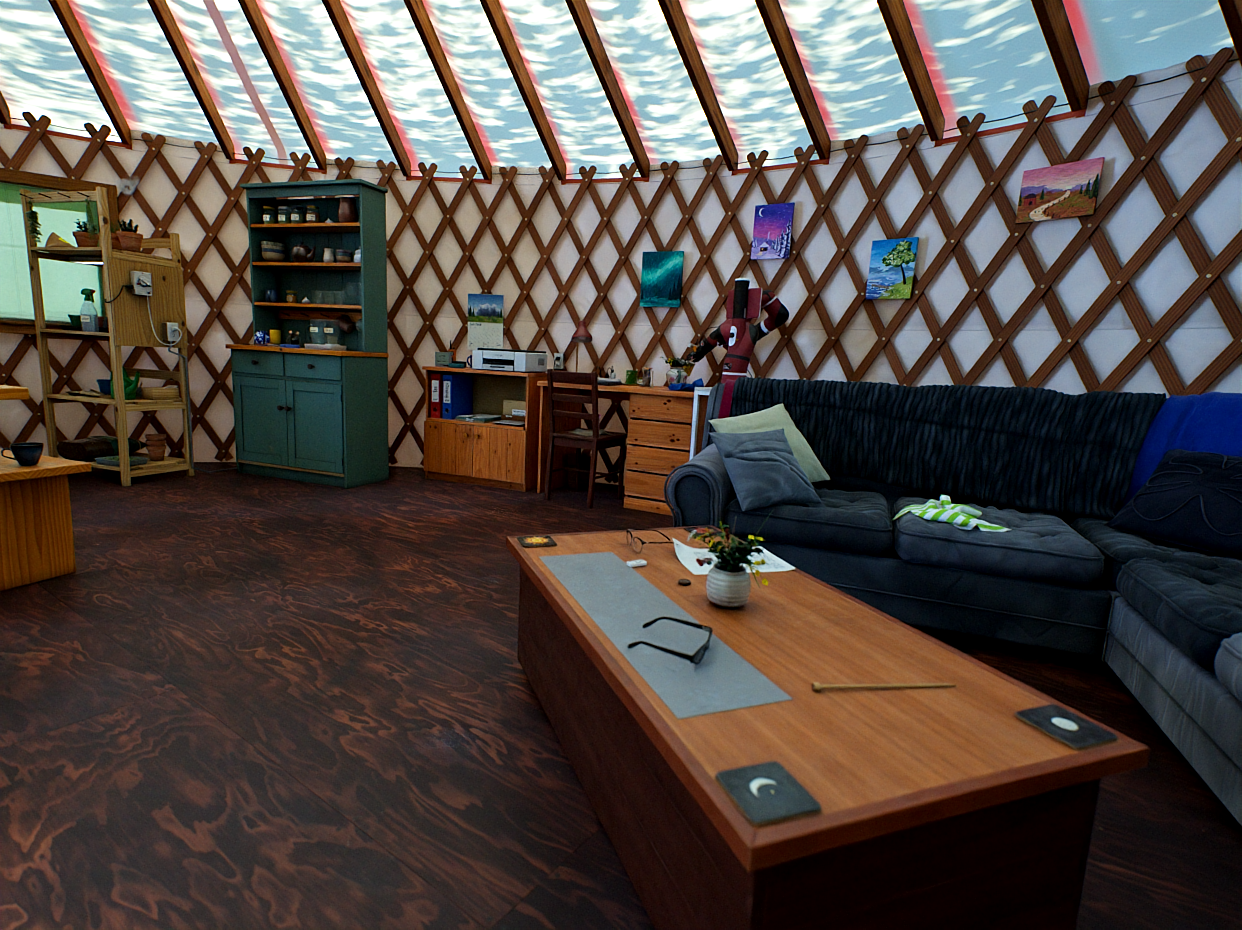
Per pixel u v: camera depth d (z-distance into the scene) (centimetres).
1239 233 268.8
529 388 440.6
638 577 164.6
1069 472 258.4
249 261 482.3
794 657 124.5
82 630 212.7
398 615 234.5
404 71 399.2
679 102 389.8
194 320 483.0
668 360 438.9
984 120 343.5
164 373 443.8
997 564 221.1
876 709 107.3
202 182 470.4
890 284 375.7
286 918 111.2
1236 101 271.8
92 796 138.3
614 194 464.3
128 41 383.4
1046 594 219.5
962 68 319.9
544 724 170.6
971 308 353.2
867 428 283.7
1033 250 328.5
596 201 466.2
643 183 456.2
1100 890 127.2
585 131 430.9
